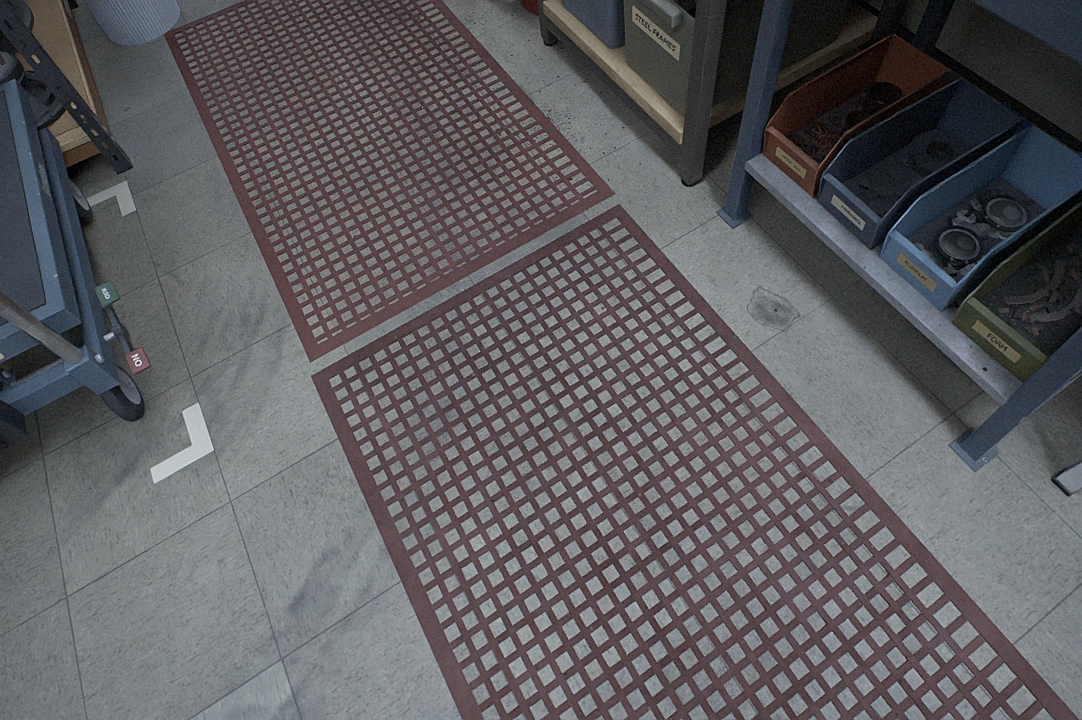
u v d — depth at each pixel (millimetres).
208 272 1500
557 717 988
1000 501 1100
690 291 1366
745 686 989
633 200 1509
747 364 1267
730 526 1112
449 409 1269
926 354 1250
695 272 1392
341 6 2005
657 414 1229
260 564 1147
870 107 1283
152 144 1745
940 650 995
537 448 1213
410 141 1667
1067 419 1163
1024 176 1178
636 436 1213
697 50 1244
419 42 1876
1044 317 1034
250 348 1383
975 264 1118
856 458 1158
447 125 1687
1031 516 1084
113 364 1188
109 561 1171
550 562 1109
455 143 1650
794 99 1236
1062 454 1132
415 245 1489
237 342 1394
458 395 1286
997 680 969
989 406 1187
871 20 1564
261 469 1239
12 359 1418
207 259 1521
